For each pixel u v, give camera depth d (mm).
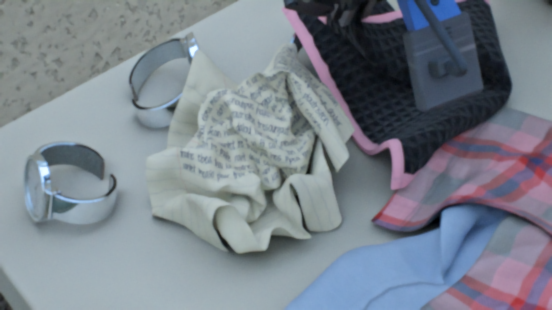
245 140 935
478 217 894
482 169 949
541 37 1059
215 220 913
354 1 936
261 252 925
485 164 953
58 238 954
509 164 942
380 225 925
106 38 1577
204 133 950
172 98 1014
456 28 834
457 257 890
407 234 924
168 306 898
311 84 947
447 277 881
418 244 895
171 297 904
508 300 840
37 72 1541
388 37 1017
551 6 1086
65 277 926
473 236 898
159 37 1618
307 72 968
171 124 989
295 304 865
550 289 834
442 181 951
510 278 849
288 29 1098
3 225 968
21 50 1521
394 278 865
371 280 866
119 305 903
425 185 950
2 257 946
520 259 853
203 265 922
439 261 888
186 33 1108
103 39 1576
